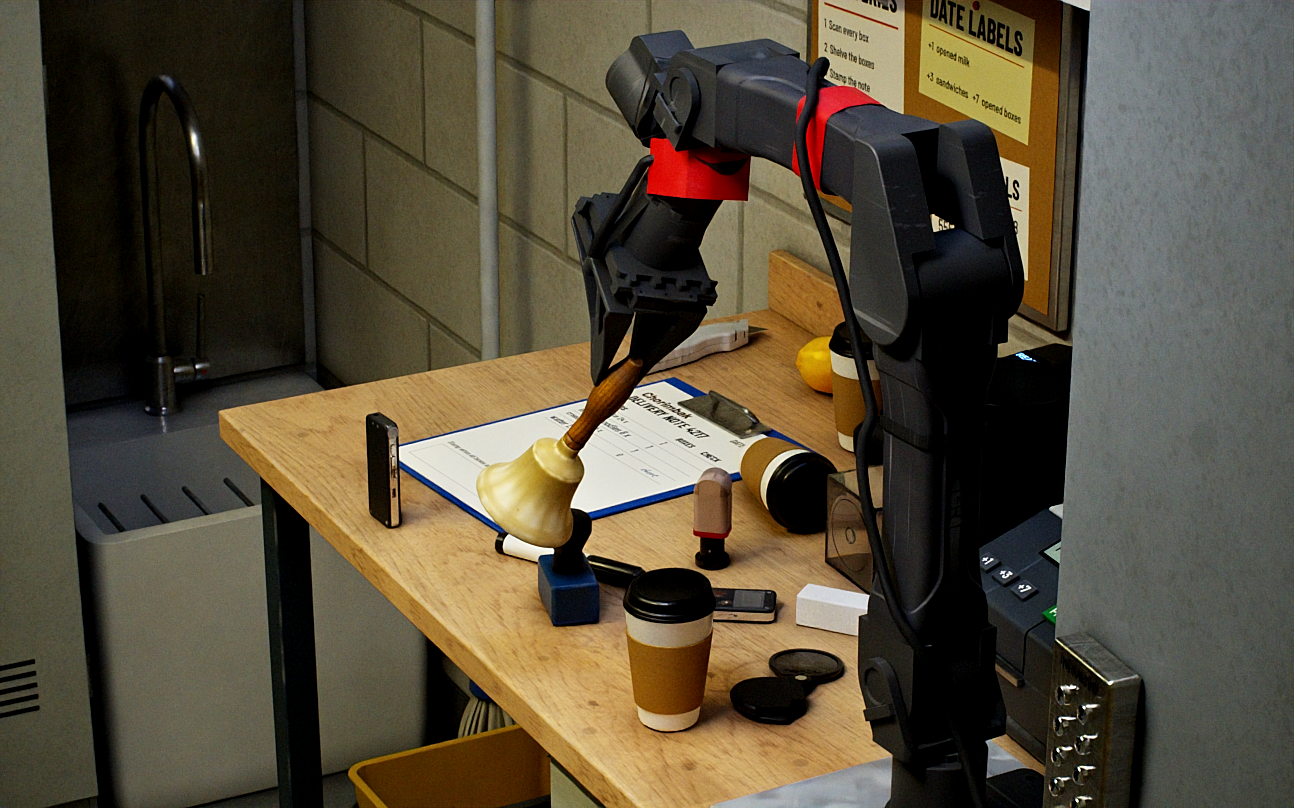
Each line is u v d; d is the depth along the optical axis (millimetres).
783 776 2035
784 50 1953
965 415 1809
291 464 2550
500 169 3492
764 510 2463
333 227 4021
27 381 3419
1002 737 2088
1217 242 1426
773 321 2891
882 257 1768
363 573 2399
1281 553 1409
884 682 1864
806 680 2147
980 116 2530
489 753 3457
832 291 2807
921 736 1887
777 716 2108
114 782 3732
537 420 2634
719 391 2715
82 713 3600
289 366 4153
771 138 1893
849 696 2148
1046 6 2414
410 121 3713
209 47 3925
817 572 2349
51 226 3370
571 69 3274
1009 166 2504
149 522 3964
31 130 3319
